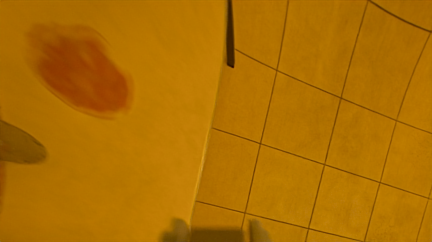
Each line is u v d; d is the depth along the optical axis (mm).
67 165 469
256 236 194
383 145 1438
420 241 1589
